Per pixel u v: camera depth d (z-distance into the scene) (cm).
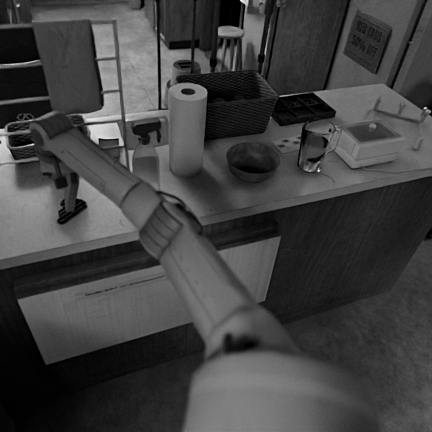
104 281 118.6
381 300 213.6
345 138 141.2
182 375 176.2
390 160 145.7
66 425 158.2
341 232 159.7
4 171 128.6
